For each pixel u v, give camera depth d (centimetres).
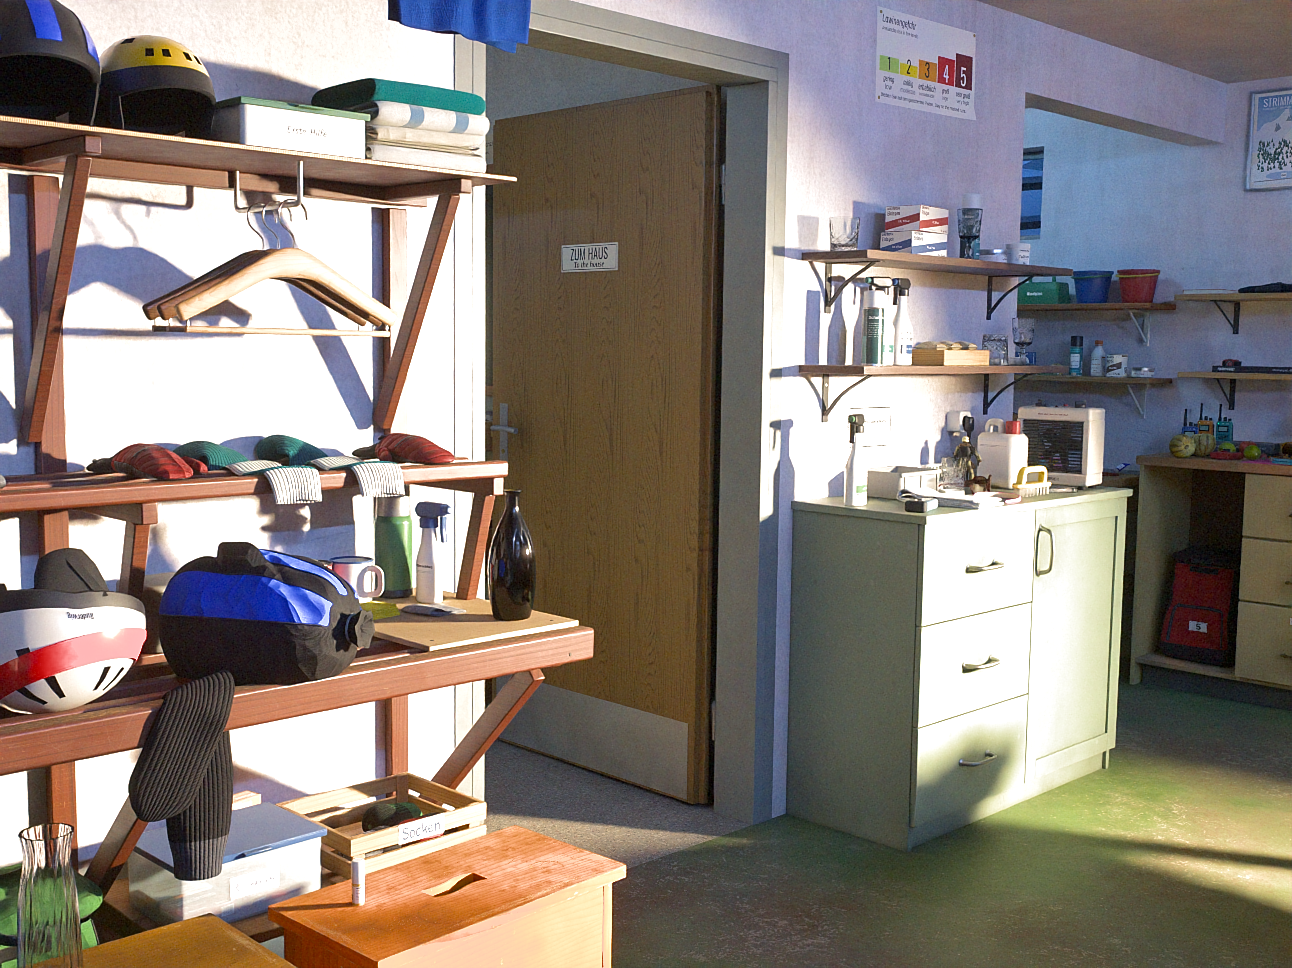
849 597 369.3
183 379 255.1
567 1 311.1
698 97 375.3
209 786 207.6
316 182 265.4
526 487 437.0
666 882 338.9
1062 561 403.2
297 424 272.4
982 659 375.4
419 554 273.5
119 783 252.8
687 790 394.4
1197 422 555.0
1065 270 430.5
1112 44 481.9
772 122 362.3
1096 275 574.5
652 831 374.3
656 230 389.6
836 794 376.5
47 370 228.2
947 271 418.2
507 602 255.4
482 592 307.5
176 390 254.4
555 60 434.4
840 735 374.3
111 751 193.0
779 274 369.3
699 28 341.3
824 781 379.2
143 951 193.1
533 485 434.5
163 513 254.5
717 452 395.8
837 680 373.9
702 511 385.9
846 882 340.5
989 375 445.8
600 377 409.6
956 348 404.3
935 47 410.4
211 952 193.1
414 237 288.0
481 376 302.5
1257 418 549.3
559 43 319.1
